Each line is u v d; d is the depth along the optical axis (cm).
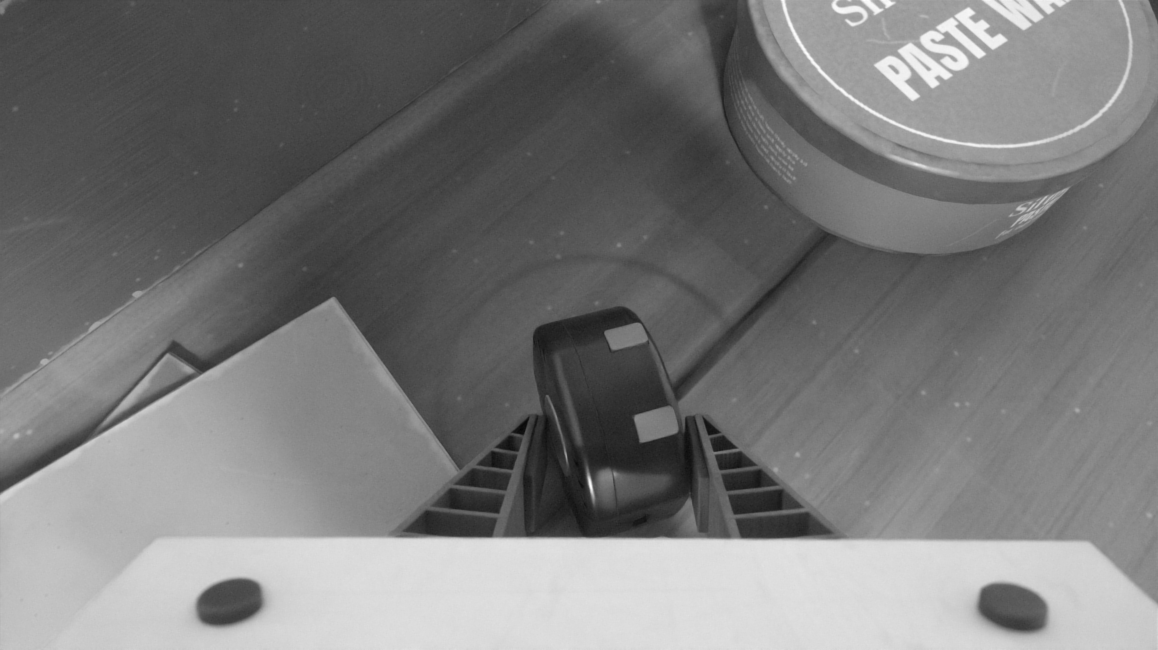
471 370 21.1
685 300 22.3
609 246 22.9
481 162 23.7
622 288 22.4
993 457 21.0
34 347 19.6
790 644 7.7
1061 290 23.1
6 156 15.8
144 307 21.3
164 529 18.4
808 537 12.9
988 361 22.1
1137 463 21.2
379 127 24.0
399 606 8.3
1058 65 20.9
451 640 7.8
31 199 16.9
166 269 21.2
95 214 18.4
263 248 22.2
